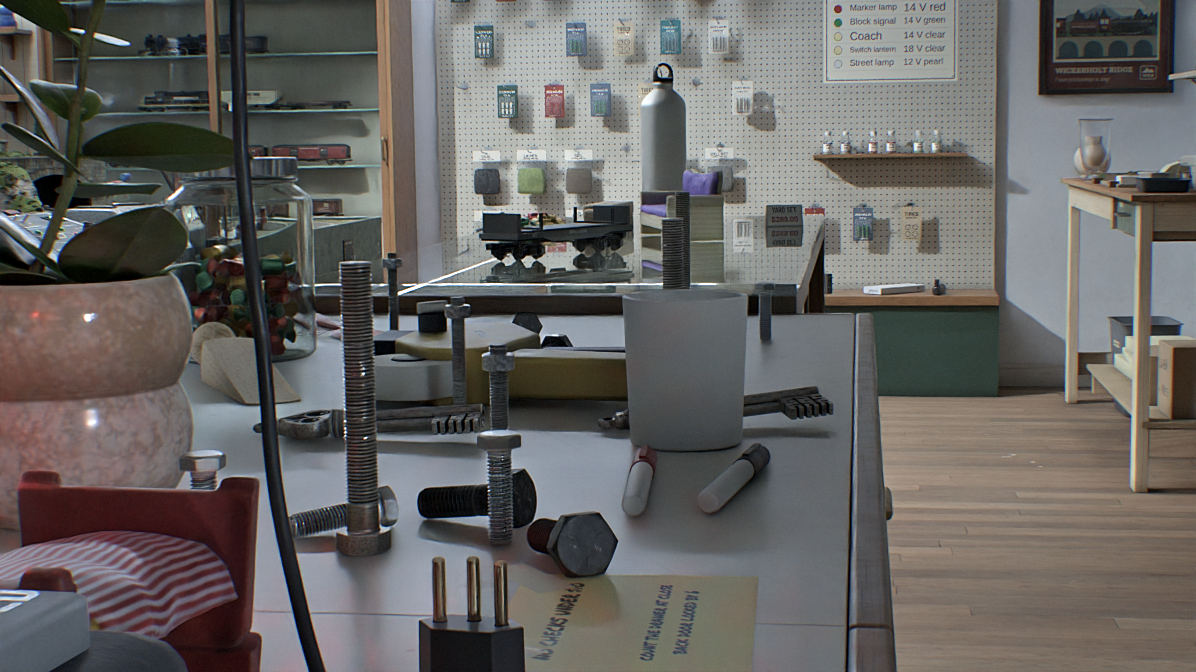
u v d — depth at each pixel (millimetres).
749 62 7686
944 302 7374
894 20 7581
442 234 7960
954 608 4170
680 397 1058
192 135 871
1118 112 7528
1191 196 5315
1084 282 7628
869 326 1724
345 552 815
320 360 1525
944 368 7425
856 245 7712
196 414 1238
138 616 448
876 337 7449
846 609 714
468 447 1093
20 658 177
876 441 1093
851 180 7683
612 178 7826
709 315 1053
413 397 1225
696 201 2574
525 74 7827
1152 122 7514
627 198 7827
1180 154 7513
